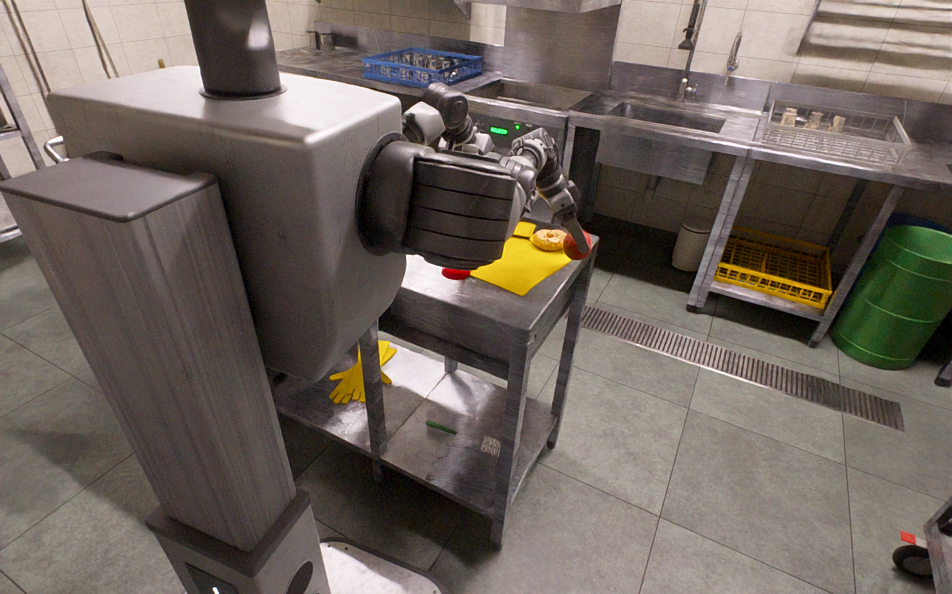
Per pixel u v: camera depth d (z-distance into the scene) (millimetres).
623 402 2117
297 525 660
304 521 675
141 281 388
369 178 483
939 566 1397
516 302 1150
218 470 516
